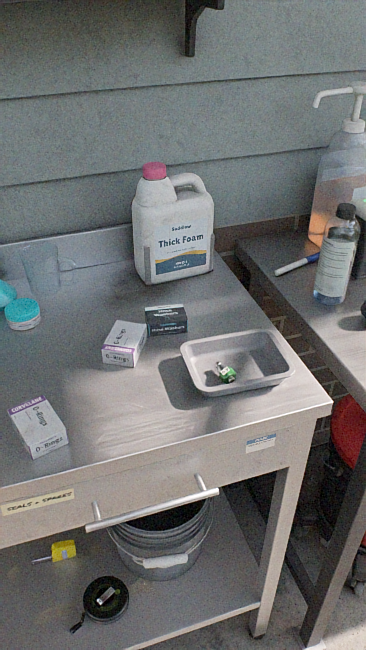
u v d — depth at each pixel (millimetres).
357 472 907
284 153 1129
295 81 1041
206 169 1092
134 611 1188
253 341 892
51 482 701
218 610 1189
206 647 1309
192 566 1273
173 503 769
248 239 1204
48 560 1278
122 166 1022
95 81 916
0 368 859
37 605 1197
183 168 1075
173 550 1155
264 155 1117
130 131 991
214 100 1011
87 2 849
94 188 1038
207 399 804
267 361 868
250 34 956
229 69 978
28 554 1295
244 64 982
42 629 1155
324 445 1821
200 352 874
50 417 734
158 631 1153
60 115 937
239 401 800
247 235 1211
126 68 921
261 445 823
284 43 984
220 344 878
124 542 1172
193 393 814
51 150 964
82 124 957
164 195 960
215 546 1314
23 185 991
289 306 1011
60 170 988
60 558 1277
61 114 937
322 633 1271
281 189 1173
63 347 901
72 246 1070
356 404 1369
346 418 1331
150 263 1016
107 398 805
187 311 983
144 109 978
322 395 810
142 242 996
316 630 1244
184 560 1117
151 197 953
